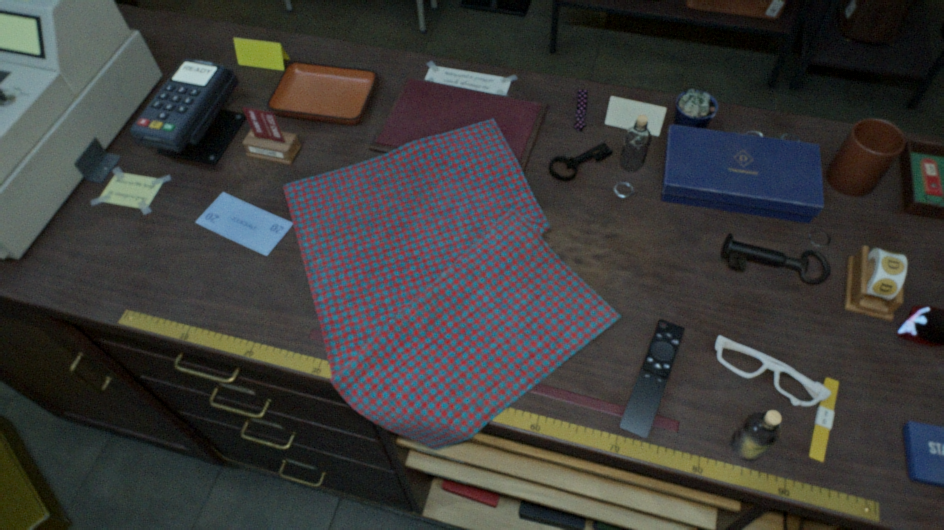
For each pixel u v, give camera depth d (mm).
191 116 1034
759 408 839
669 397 851
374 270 968
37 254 1010
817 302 919
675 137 1037
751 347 885
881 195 1017
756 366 870
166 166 1101
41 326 1056
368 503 1685
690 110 1050
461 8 2780
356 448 1220
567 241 990
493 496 1543
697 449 813
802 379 837
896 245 967
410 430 882
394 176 1066
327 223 1019
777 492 782
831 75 2484
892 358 870
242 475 1734
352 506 1682
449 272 941
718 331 900
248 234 1016
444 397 855
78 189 1079
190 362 1065
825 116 2370
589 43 2630
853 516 765
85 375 1288
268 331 923
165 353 1063
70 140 1042
